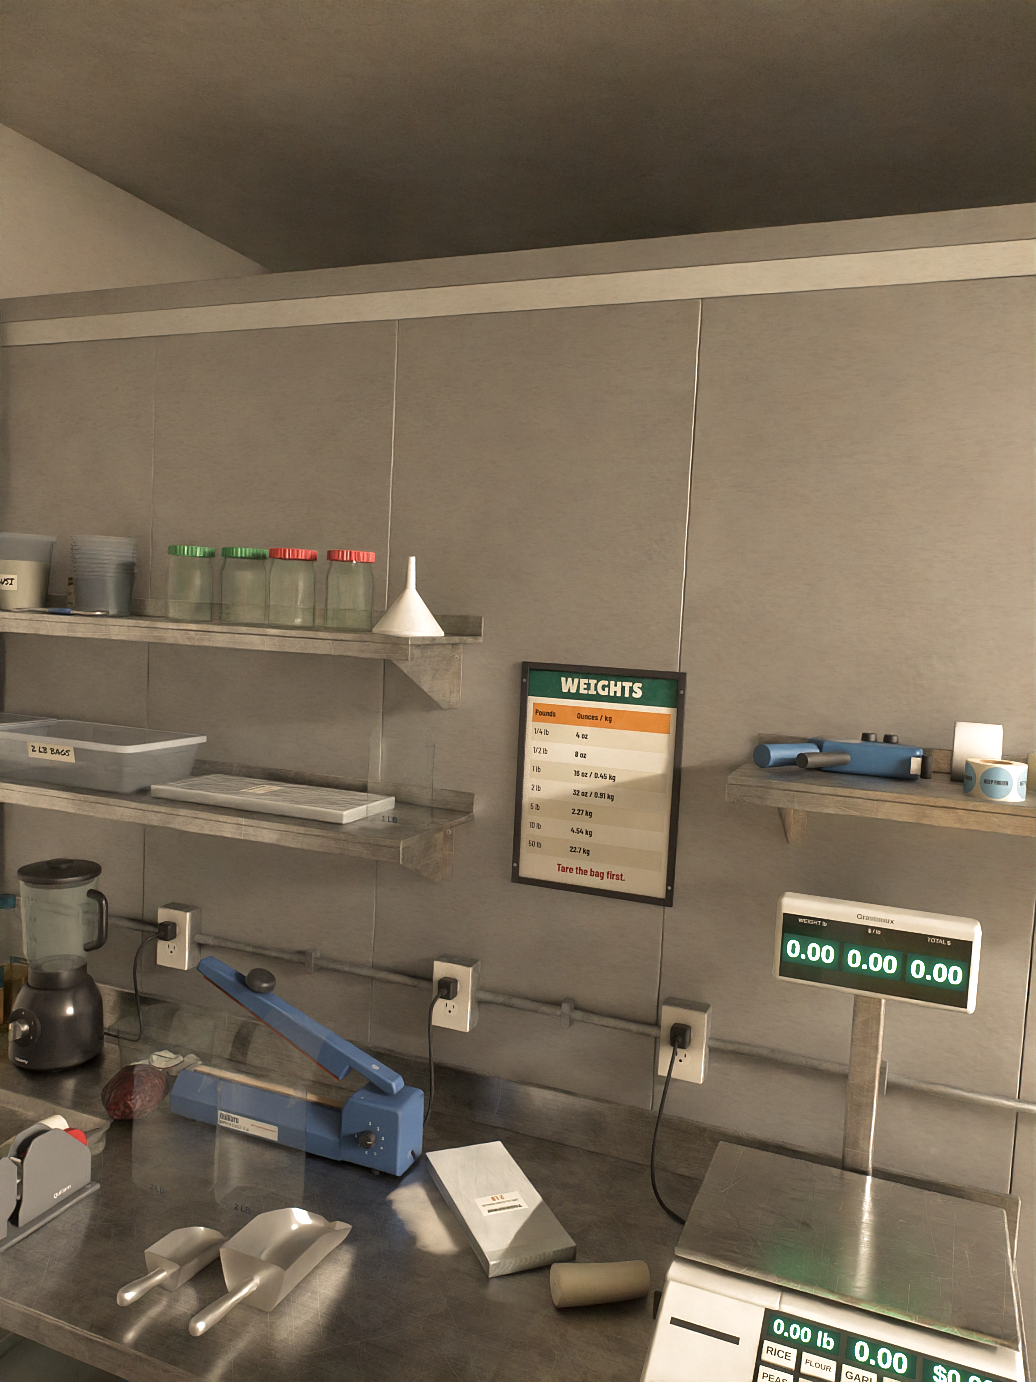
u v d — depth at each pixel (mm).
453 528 1794
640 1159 1686
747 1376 1096
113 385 2062
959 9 1691
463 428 1776
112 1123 1734
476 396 1764
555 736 1737
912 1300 1135
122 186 2601
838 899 1423
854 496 1540
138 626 1728
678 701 1648
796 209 2535
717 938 1654
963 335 1472
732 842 1637
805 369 1557
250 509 1953
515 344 1732
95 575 1840
